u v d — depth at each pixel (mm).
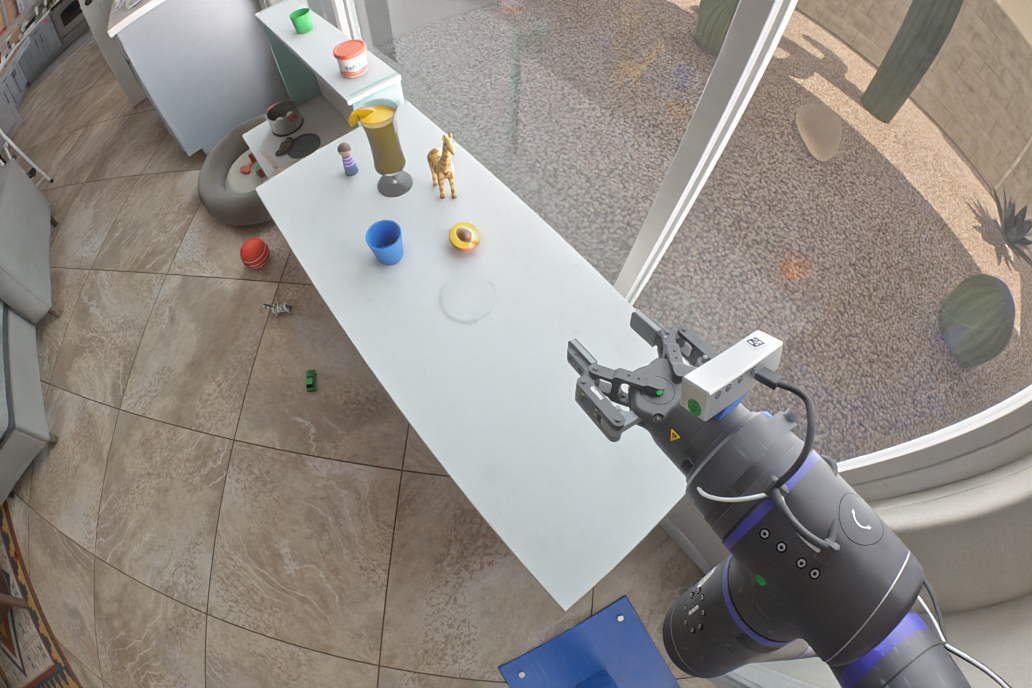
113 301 1469
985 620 208
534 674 1003
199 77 1444
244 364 1382
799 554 216
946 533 318
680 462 314
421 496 1230
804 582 209
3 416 825
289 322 1456
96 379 1315
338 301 605
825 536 211
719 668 287
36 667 565
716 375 265
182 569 1064
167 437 1250
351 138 751
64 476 1125
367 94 732
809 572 208
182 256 1569
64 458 1157
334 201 684
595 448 528
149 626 948
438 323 595
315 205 680
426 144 744
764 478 251
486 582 1130
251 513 1172
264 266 1553
